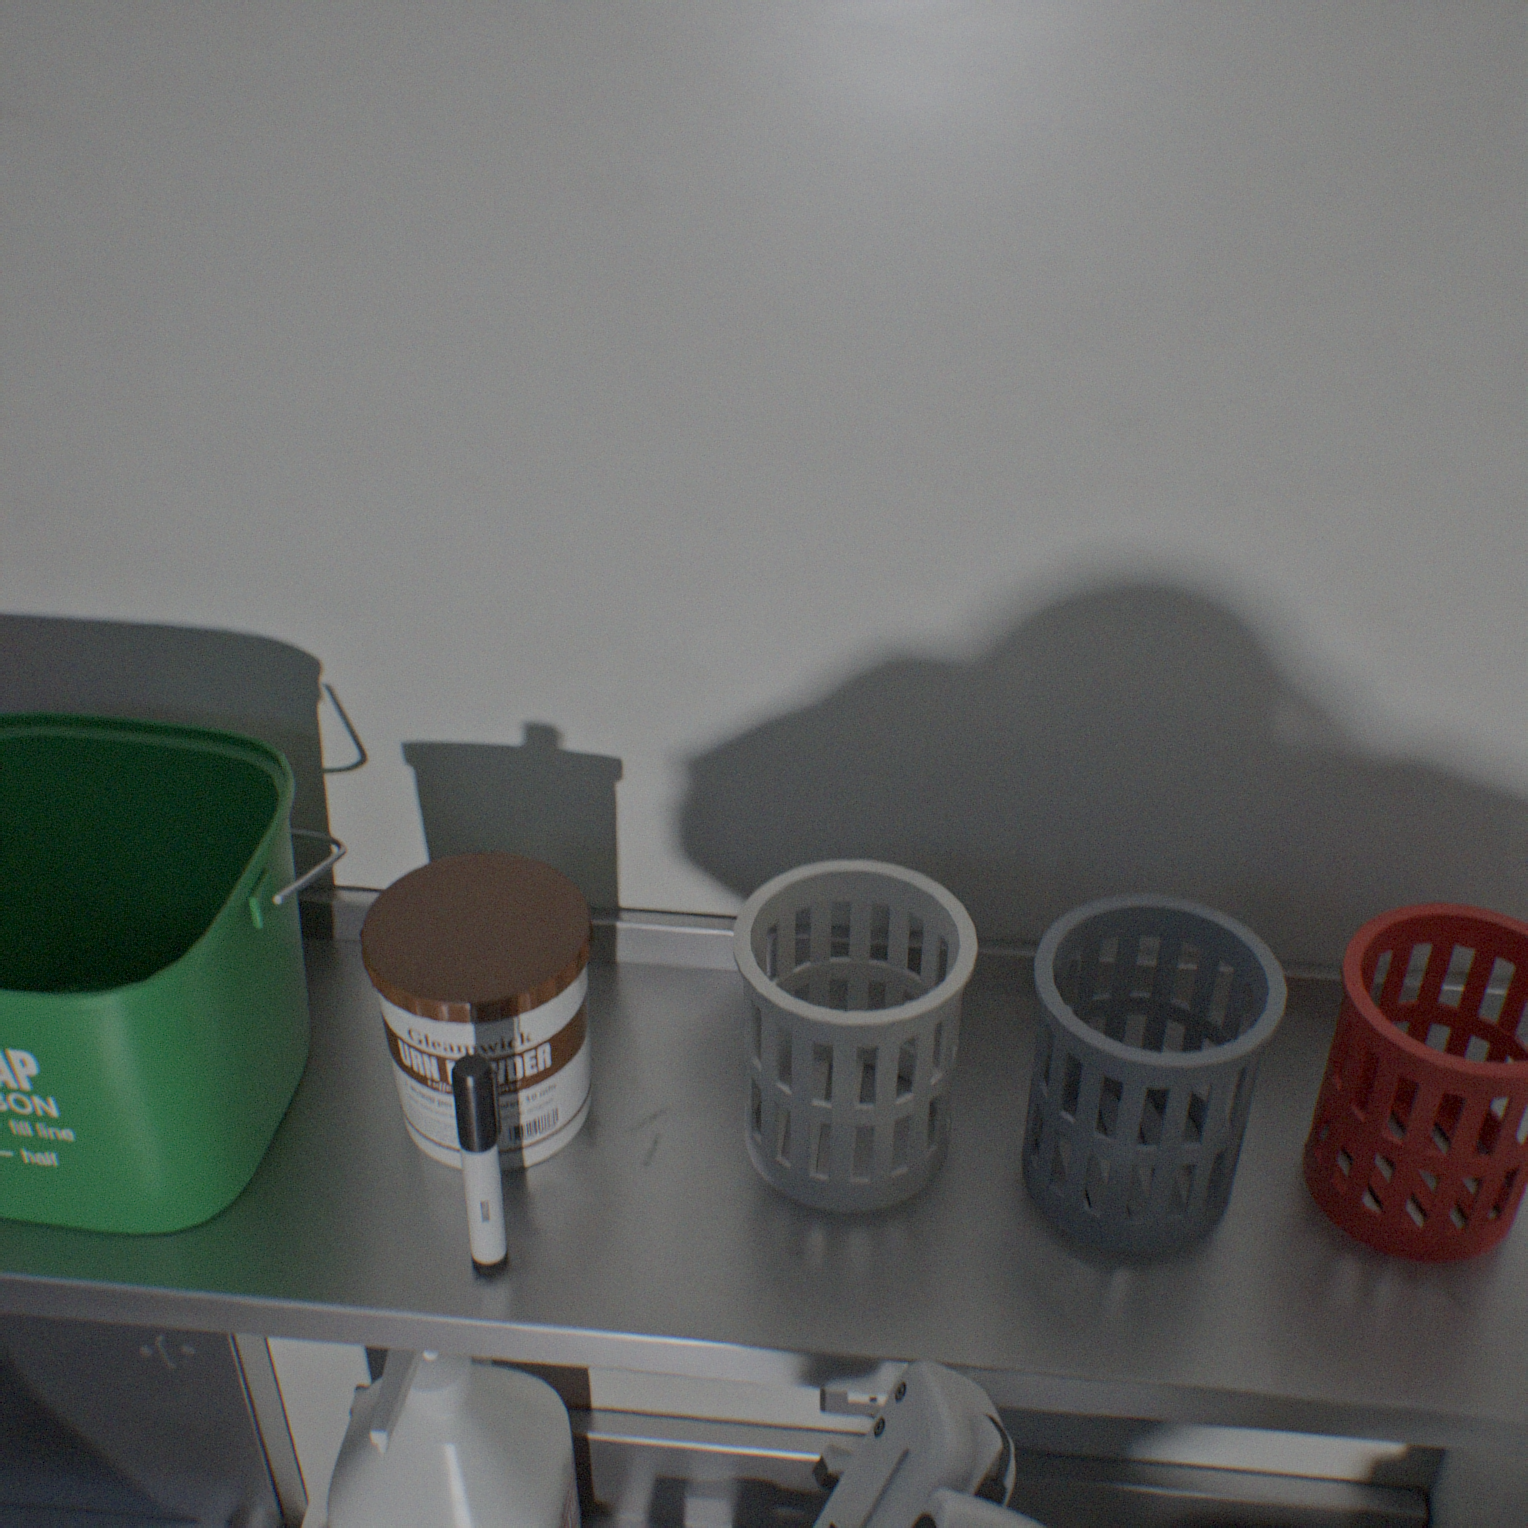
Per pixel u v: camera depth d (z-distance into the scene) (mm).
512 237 859
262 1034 962
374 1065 1046
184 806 1010
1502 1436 892
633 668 997
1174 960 965
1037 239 835
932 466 907
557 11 796
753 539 942
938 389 883
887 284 854
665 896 1092
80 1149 912
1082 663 966
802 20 788
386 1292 932
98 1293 937
